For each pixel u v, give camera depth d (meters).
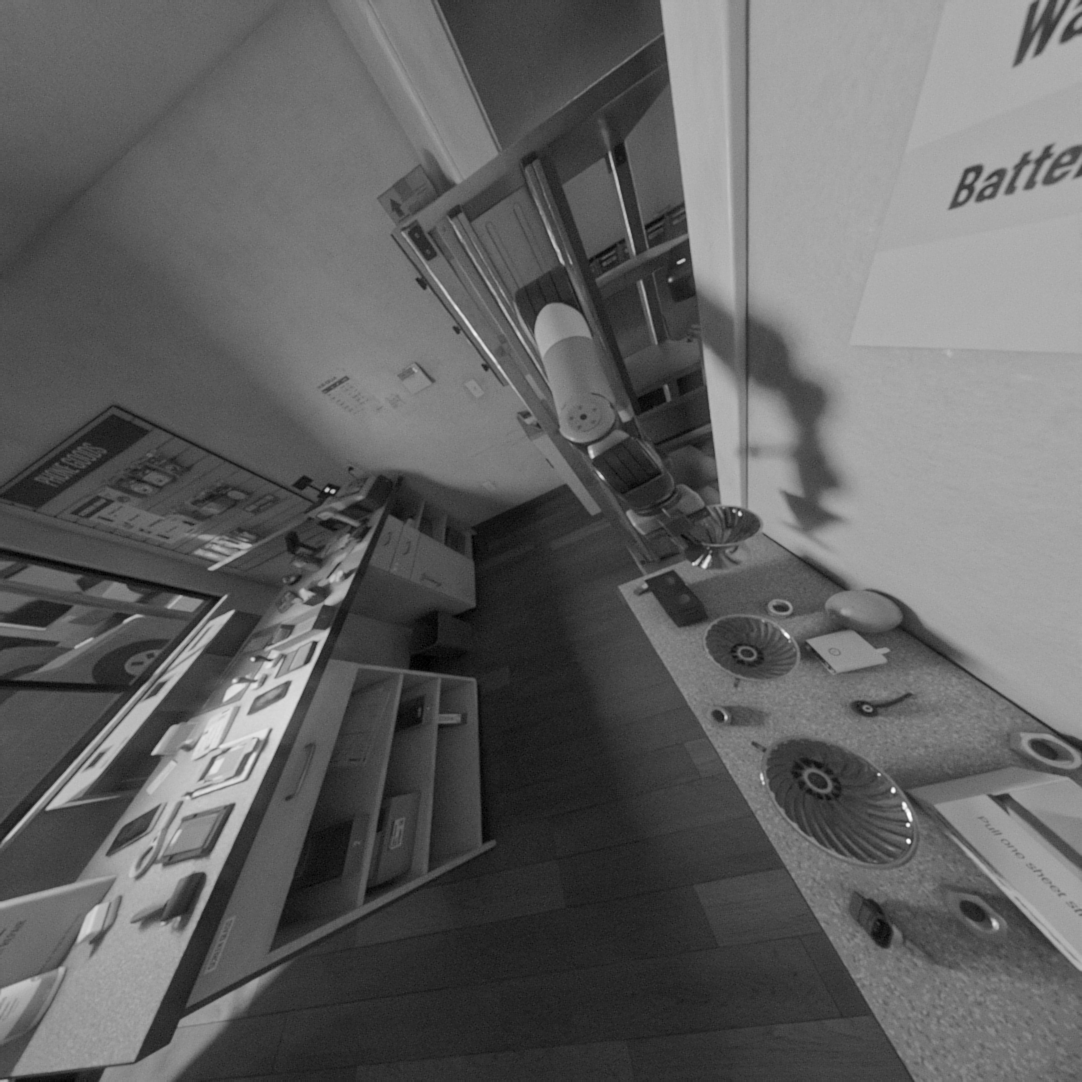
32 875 1.251
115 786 1.367
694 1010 0.714
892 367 0.228
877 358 0.232
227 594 2.408
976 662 0.342
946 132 0.144
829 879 0.301
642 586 0.627
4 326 1.203
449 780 1.237
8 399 1.374
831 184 0.192
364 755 1.003
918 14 0.133
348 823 0.867
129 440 1.583
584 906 0.902
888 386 0.238
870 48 0.148
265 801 0.669
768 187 0.223
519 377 0.689
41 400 1.401
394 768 1.141
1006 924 0.244
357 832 0.815
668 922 0.818
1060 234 0.135
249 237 1.164
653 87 0.449
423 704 1.286
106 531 1.963
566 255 0.511
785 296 0.264
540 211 0.470
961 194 0.151
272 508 2.101
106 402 1.459
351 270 1.294
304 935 0.629
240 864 0.591
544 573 2.010
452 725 1.364
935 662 0.376
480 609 2.028
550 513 2.494
